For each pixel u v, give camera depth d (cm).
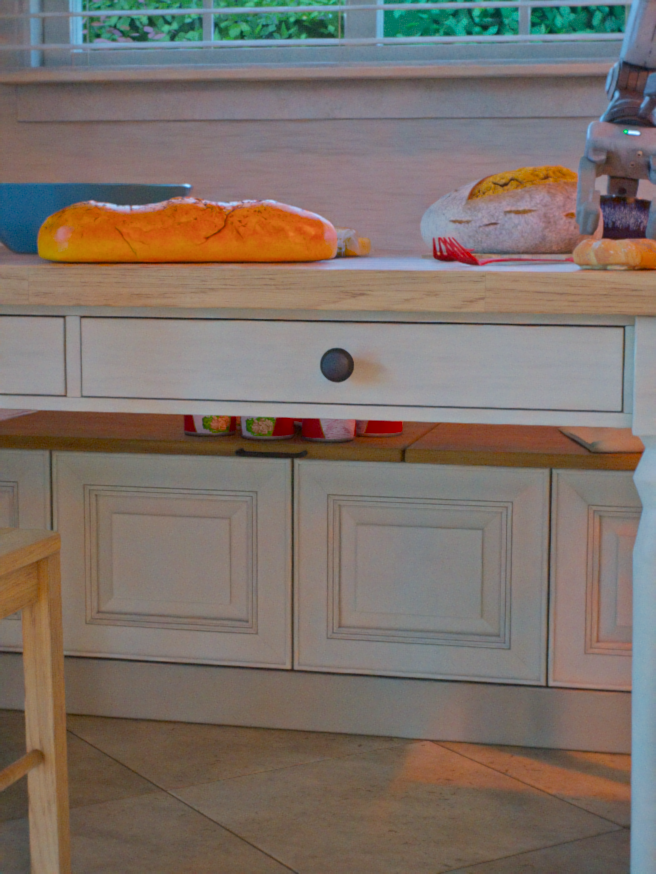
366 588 270.8
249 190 312.8
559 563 263.7
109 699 282.2
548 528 263.3
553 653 265.2
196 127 313.6
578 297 162.7
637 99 181.3
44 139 320.4
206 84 310.8
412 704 270.7
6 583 187.2
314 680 273.9
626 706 263.2
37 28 320.2
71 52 322.1
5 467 282.3
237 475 273.6
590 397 167.4
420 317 170.4
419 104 302.7
